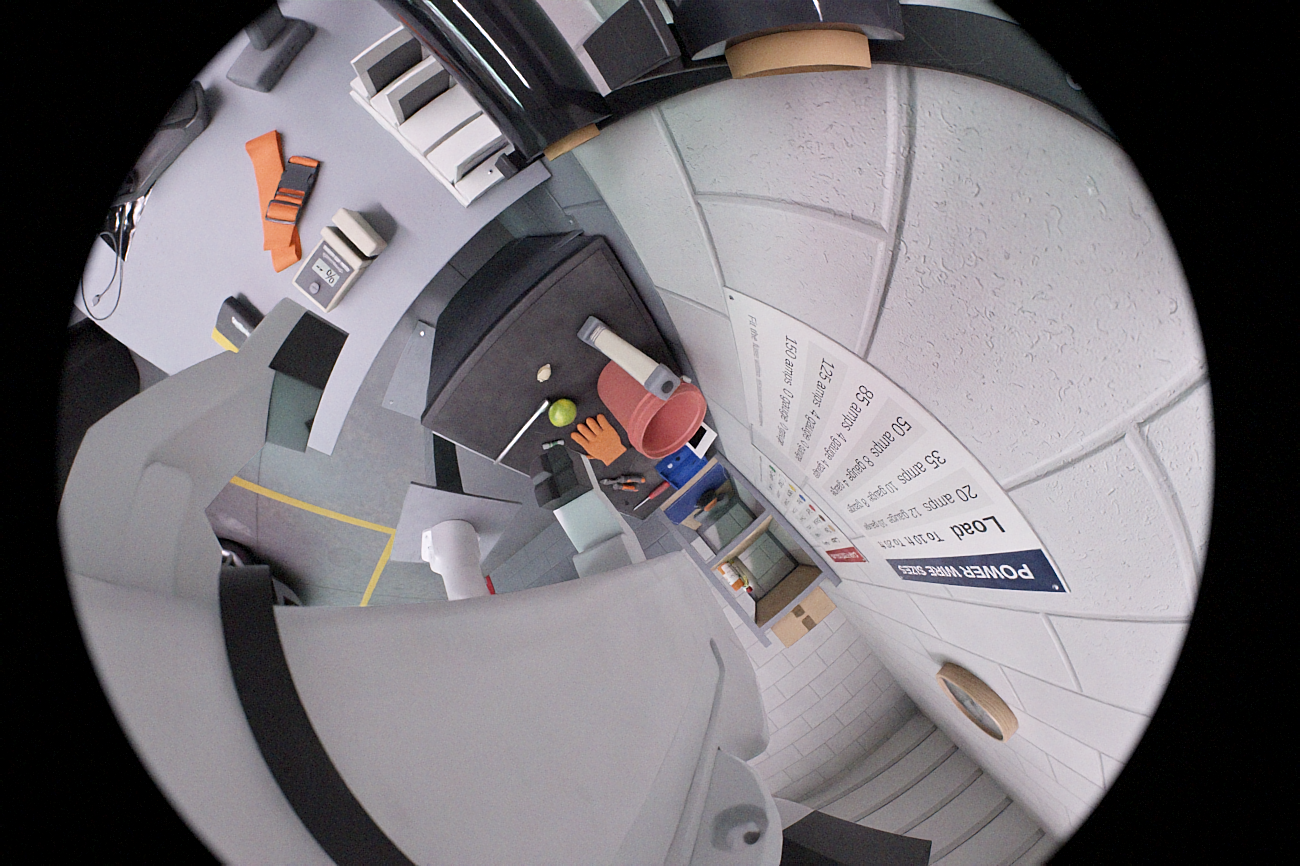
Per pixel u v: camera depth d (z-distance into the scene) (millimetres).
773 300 254
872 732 836
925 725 560
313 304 193
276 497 707
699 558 1208
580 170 254
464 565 555
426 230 255
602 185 266
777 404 443
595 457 779
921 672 458
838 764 802
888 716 846
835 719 1049
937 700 376
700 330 484
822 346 236
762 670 1499
